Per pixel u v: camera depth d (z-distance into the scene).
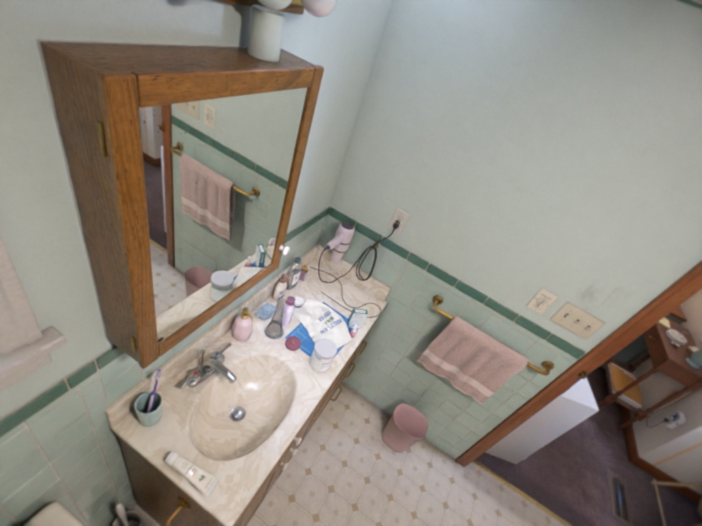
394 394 2.183
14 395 0.719
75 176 0.573
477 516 1.998
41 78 0.486
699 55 0.952
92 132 0.496
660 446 2.460
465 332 1.603
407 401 2.158
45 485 0.947
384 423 2.248
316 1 0.708
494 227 1.423
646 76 1.018
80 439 0.977
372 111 1.433
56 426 0.864
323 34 0.985
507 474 2.246
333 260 1.779
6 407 0.718
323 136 1.307
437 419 2.107
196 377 1.214
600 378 3.235
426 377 1.986
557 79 1.114
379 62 1.334
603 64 1.048
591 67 1.064
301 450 1.974
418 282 1.710
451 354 1.701
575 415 1.914
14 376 0.679
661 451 2.474
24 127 0.498
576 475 2.395
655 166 1.102
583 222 1.267
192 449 1.084
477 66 1.196
